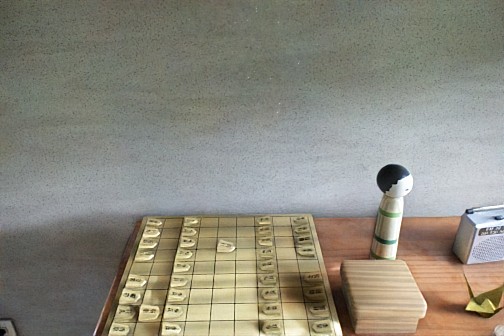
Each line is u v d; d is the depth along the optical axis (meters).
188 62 0.824
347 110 0.875
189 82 0.843
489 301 0.707
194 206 0.984
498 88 0.857
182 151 0.916
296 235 0.859
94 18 0.785
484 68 0.837
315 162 0.932
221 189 0.963
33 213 0.988
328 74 0.839
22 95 0.853
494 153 0.926
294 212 0.995
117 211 0.988
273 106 0.869
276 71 0.834
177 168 0.936
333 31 0.800
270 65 0.829
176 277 0.749
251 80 0.842
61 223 1.002
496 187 0.968
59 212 0.988
